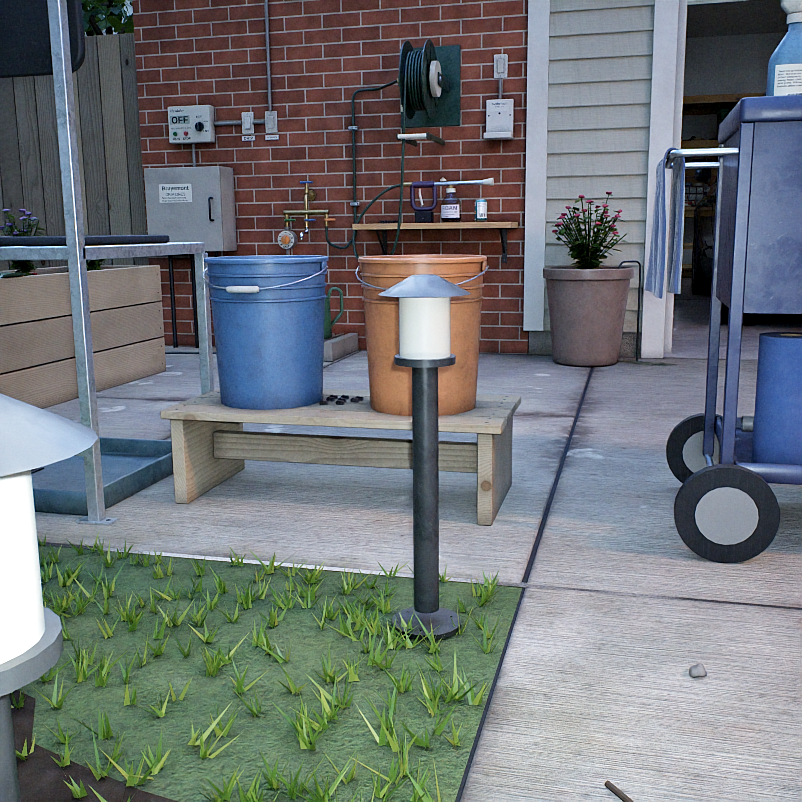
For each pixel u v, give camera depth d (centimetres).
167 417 220.4
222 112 503.5
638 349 470.9
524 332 483.8
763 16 1044.9
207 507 222.2
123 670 138.5
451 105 470.6
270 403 219.7
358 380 407.1
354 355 488.3
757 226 172.8
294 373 220.0
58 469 254.9
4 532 42.6
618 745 118.3
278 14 485.4
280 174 501.7
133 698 130.6
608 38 445.9
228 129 504.4
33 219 373.2
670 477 244.2
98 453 209.0
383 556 187.6
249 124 499.3
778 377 182.0
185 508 221.6
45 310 348.7
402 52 435.2
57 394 357.9
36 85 538.1
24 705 130.4
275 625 156.1
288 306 215.6
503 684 134.4
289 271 213.9
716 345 220.6
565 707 127.8
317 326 223.5
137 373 415.4
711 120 1170.3
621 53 444.6
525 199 468.5
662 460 262.0
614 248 463.6
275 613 158.2
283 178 501.7
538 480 242.7
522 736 120.6
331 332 485.3
